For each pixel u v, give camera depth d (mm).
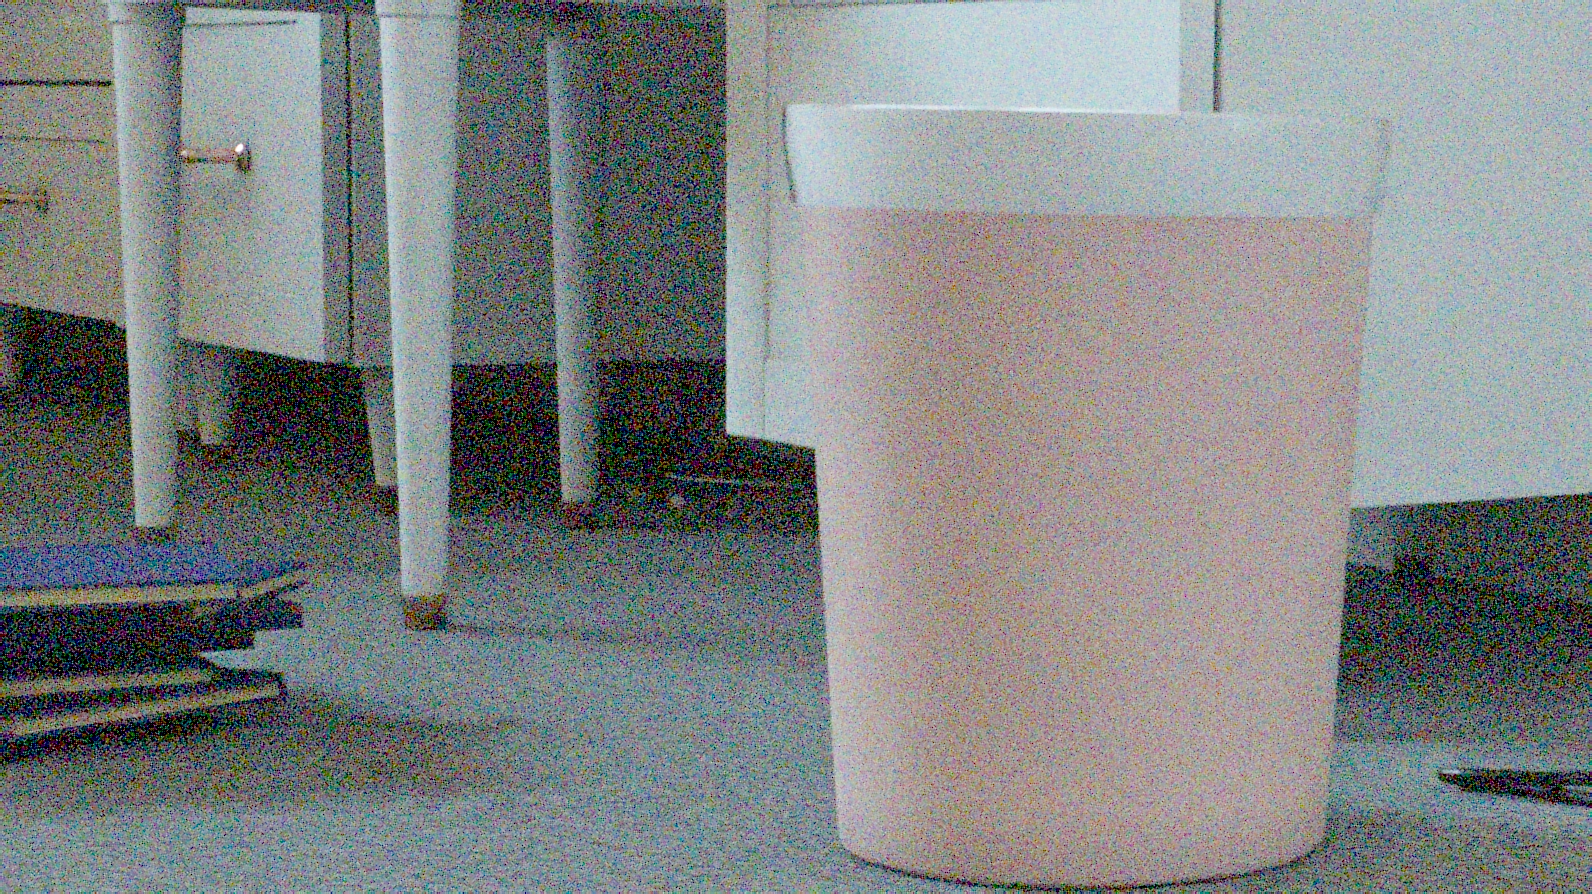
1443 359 1533
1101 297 1154
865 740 1210
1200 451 1174
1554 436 1579
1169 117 1146
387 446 2260
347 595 1876
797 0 1688
